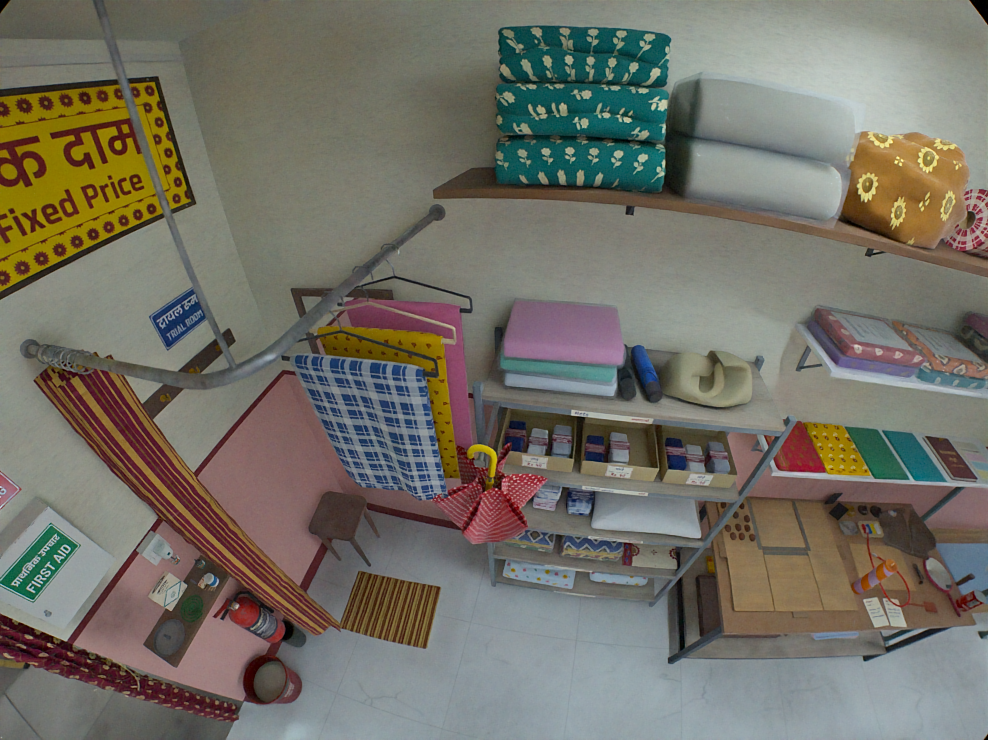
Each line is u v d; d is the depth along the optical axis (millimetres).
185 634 1009
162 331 1080
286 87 928
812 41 581
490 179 831
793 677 1435
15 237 569
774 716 1309
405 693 1605
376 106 942
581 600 1993
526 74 588
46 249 650
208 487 1338
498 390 1123
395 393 773
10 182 529
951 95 521
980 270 511
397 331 839
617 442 1323
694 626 1625
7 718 1096
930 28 460
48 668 637
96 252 798
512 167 707
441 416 967
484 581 2124
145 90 795
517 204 1065
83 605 766
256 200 1210
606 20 693
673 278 1092
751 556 1373
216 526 1020
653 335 1234
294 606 1423
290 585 1324
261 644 1604
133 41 706
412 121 958
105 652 807
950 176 472
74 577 694
